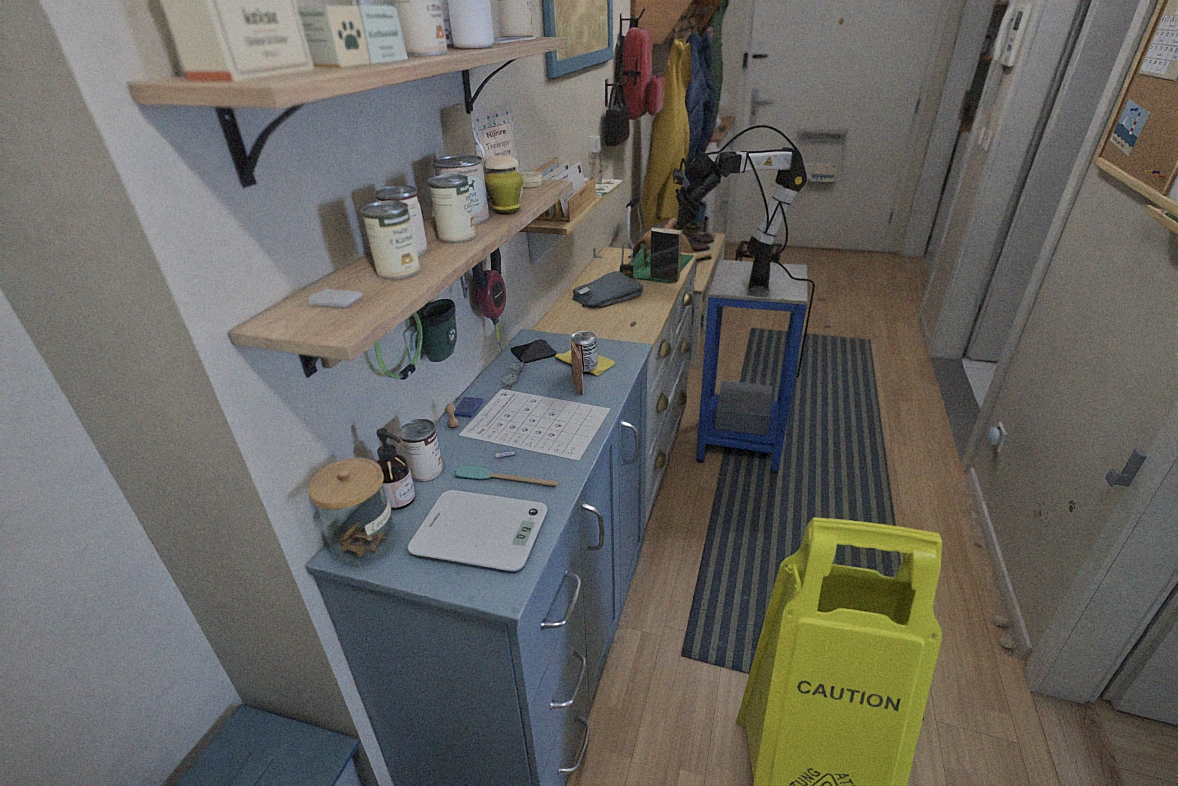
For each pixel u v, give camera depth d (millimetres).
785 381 2326
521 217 1300
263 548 1059
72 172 738
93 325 878
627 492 1803
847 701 1092
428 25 968
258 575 1113
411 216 1080
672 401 2423
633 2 2493
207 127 812
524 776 1284
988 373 3184
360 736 1350
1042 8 2503
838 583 1161
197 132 800
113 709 1149
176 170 780
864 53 4094
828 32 4094
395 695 1273
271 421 980
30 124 719
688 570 2154
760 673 1415
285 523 1040
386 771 1478
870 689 1072
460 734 1275
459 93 1374
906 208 4525
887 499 2417
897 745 1103
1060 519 1746
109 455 1049
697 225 3942
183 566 1180
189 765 1329
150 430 974
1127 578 1488
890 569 2126
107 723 1143
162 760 1265
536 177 1499
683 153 2789
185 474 1010
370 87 798
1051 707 1717
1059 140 2701
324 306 938
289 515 1046
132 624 1158
